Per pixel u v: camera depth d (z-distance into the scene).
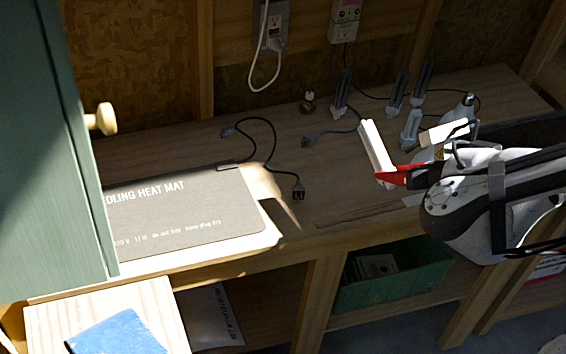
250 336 1.746
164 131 1.405
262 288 1.854
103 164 1.339
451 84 1.490
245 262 1.231
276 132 1.392
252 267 1.253
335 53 1.476
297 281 1.867
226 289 1.843
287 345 2.076
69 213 0.581
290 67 1.474
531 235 1.541
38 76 0.453
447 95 1.462
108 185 1.291
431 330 2.098
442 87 1.483
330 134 1.382
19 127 0.486
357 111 1.422
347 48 1.473
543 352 0.649
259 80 1.481
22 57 0.437
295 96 1.554
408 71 1.307
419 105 1.412
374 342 2.074
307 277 1.456
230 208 1.238
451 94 1.465
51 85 0.462
